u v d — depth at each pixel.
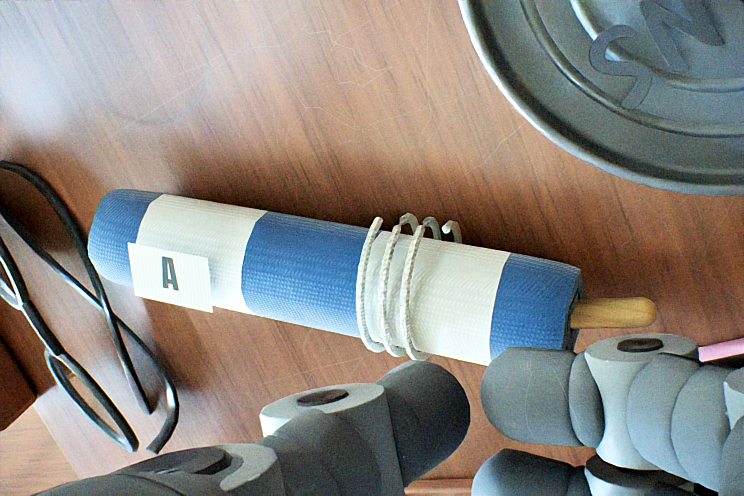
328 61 0.278
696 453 0.110
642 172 0.140
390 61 0.270
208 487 0.081
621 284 0.275
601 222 0.267
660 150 0.141
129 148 0.330
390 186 0.291
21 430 0.664
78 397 0.390
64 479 0.568
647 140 0.141
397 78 0.272
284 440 0.109
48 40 0.320
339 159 0.294
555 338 0.248
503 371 0.136
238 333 0.354
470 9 0.138
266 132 0.301
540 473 0.141
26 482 0.585
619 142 0.143
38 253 0.361
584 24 0.136
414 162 0.283
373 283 0.267
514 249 0.284
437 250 0.267
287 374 0.354
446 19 0.256
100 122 0.329
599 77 0.139
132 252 0.295
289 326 0.340
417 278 0.263
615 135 0.143
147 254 0.293
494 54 0.141
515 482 0.142
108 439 0.424
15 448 0.640
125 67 0.312
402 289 0.259
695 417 0.110
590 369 0.129
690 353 0.124
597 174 0.260
